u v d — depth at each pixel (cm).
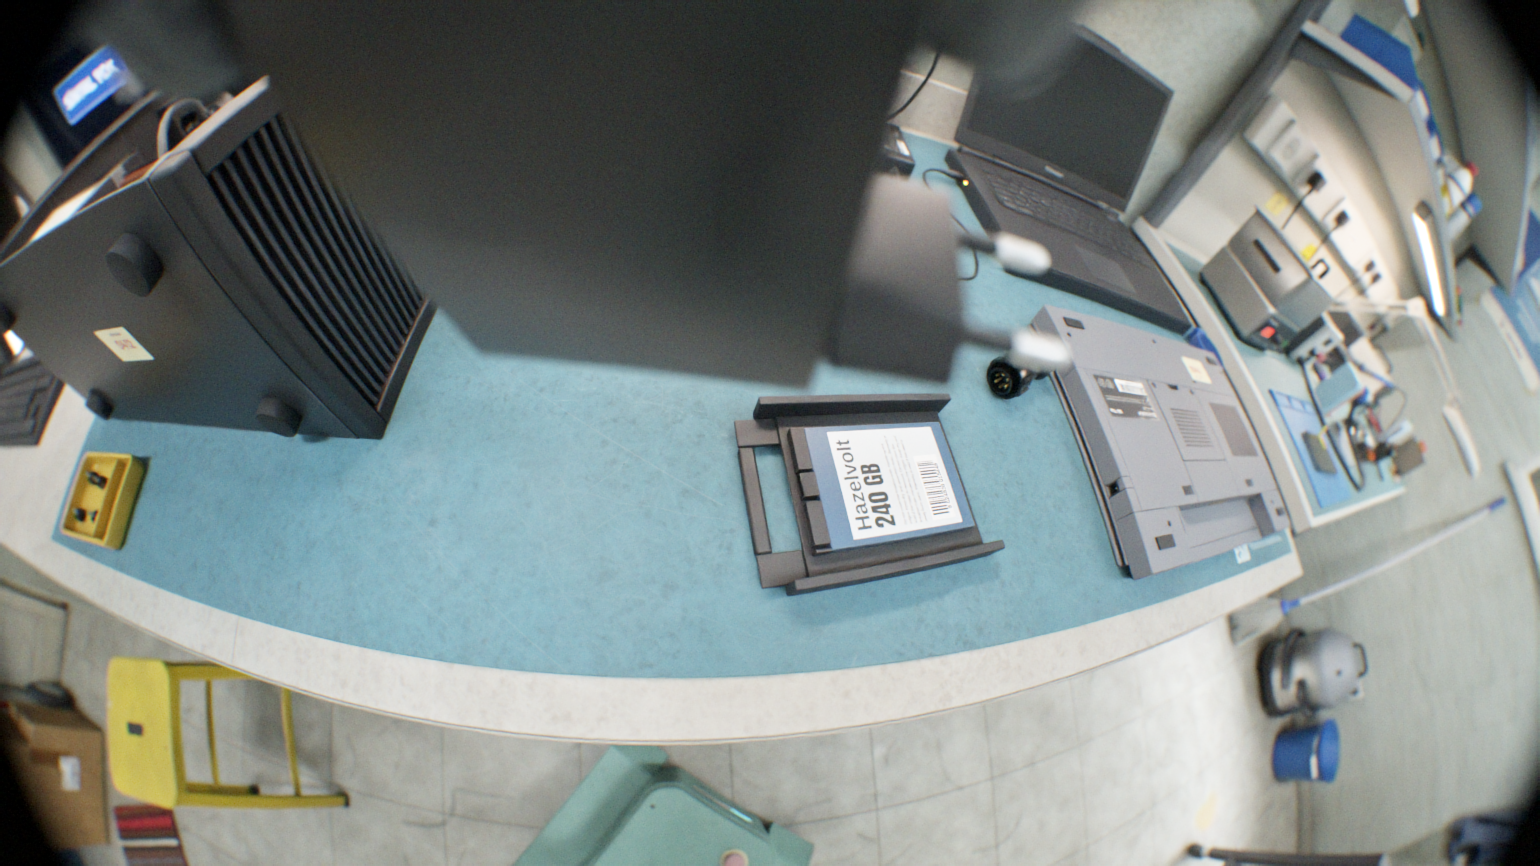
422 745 69.7
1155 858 80.2
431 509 19.8
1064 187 52.1
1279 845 79.0
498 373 24.3
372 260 18.0
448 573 18.6
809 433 25.0
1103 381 31.4
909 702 20.6
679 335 5.6
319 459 19.0
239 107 6.5
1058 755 95.8
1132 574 25.3
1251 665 120.6
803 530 23.0
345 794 56.8
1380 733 63.8
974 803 87.3
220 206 7.3
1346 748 77.3
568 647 18.6
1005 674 22.1
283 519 16.8
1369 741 67.5
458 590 18.4
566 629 19.0
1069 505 28.4
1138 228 66.3
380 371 20.2
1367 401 69.0
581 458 23.1
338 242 15.0
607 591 20.2
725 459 24.8
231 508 15.7
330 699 14.0
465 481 21.0
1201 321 55.5
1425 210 24.3
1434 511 62.7
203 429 16.7
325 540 17.3
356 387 18.5
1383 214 43.9
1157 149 54.1
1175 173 57.5
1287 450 42.0
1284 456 41.5
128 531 11.4
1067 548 26.7
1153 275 48.0
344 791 57.4
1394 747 54.5
